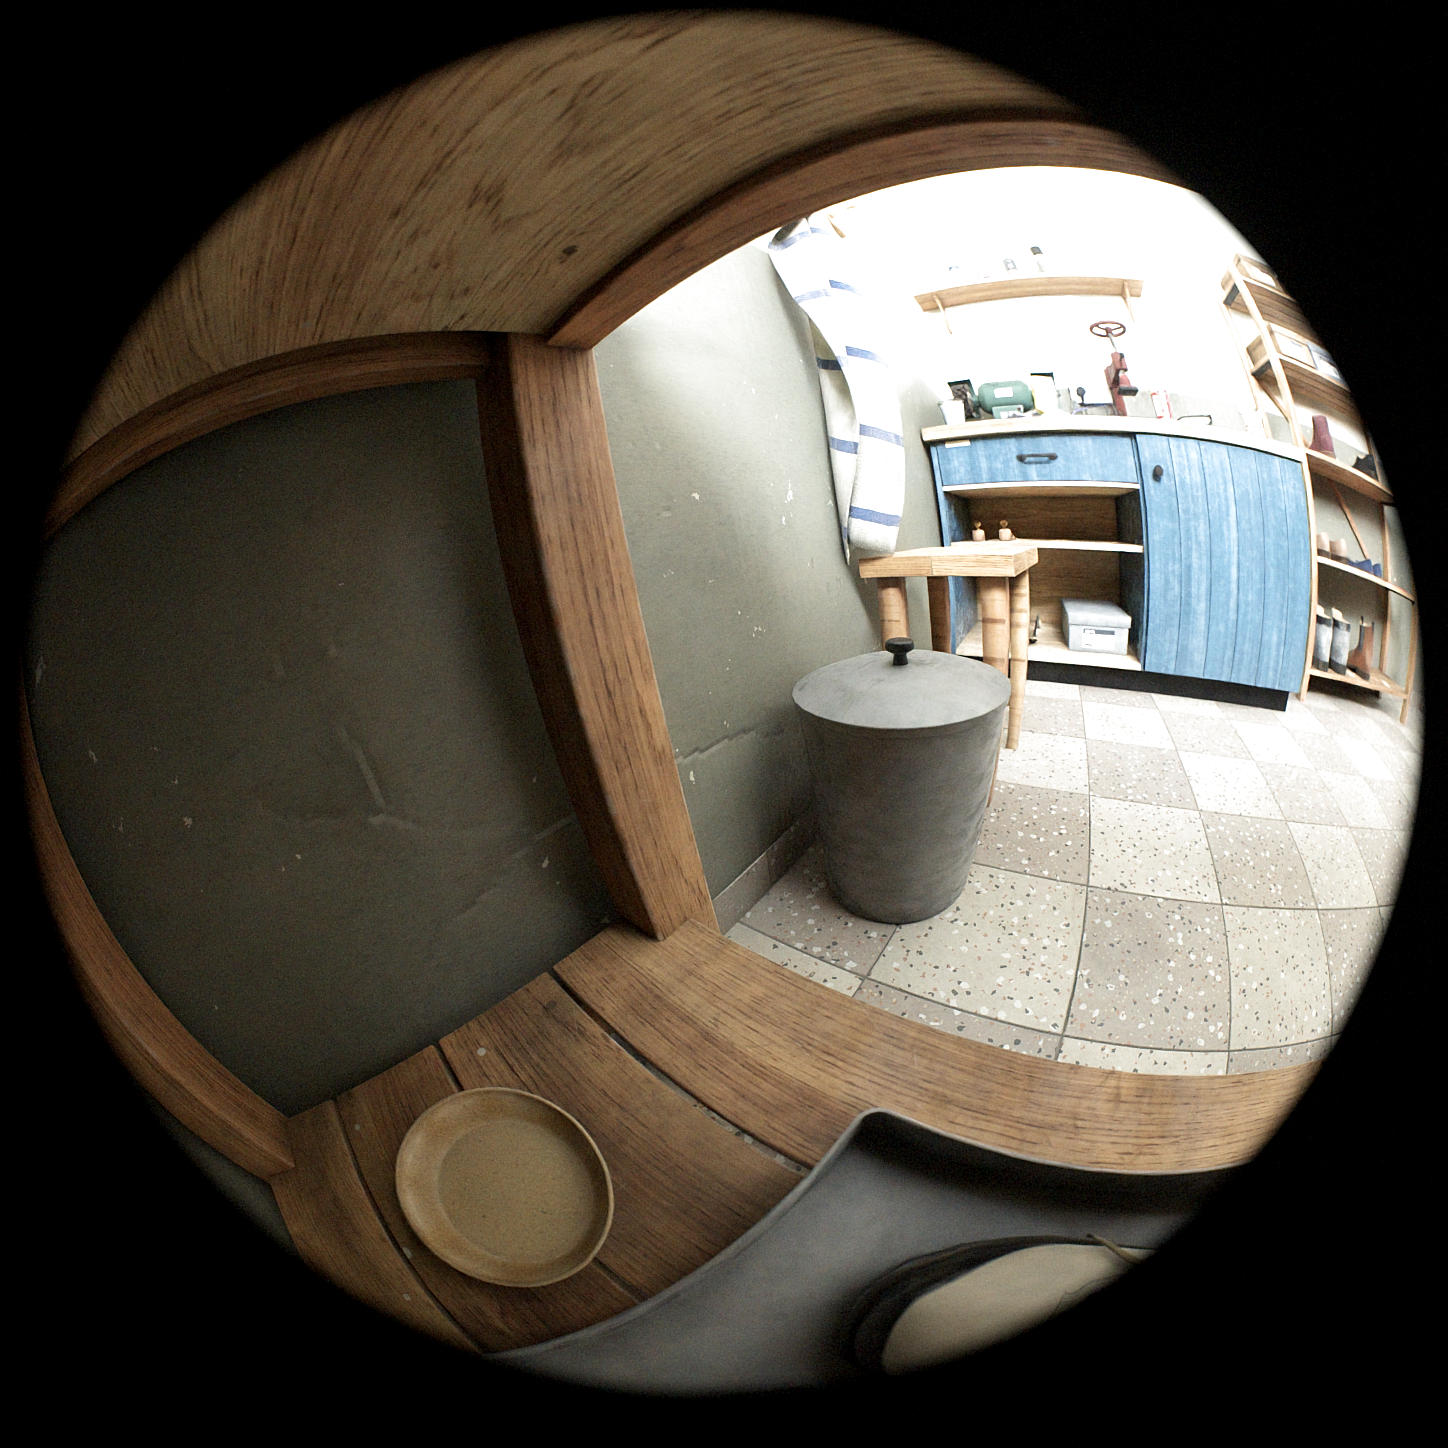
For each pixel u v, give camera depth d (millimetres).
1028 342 947
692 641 451
